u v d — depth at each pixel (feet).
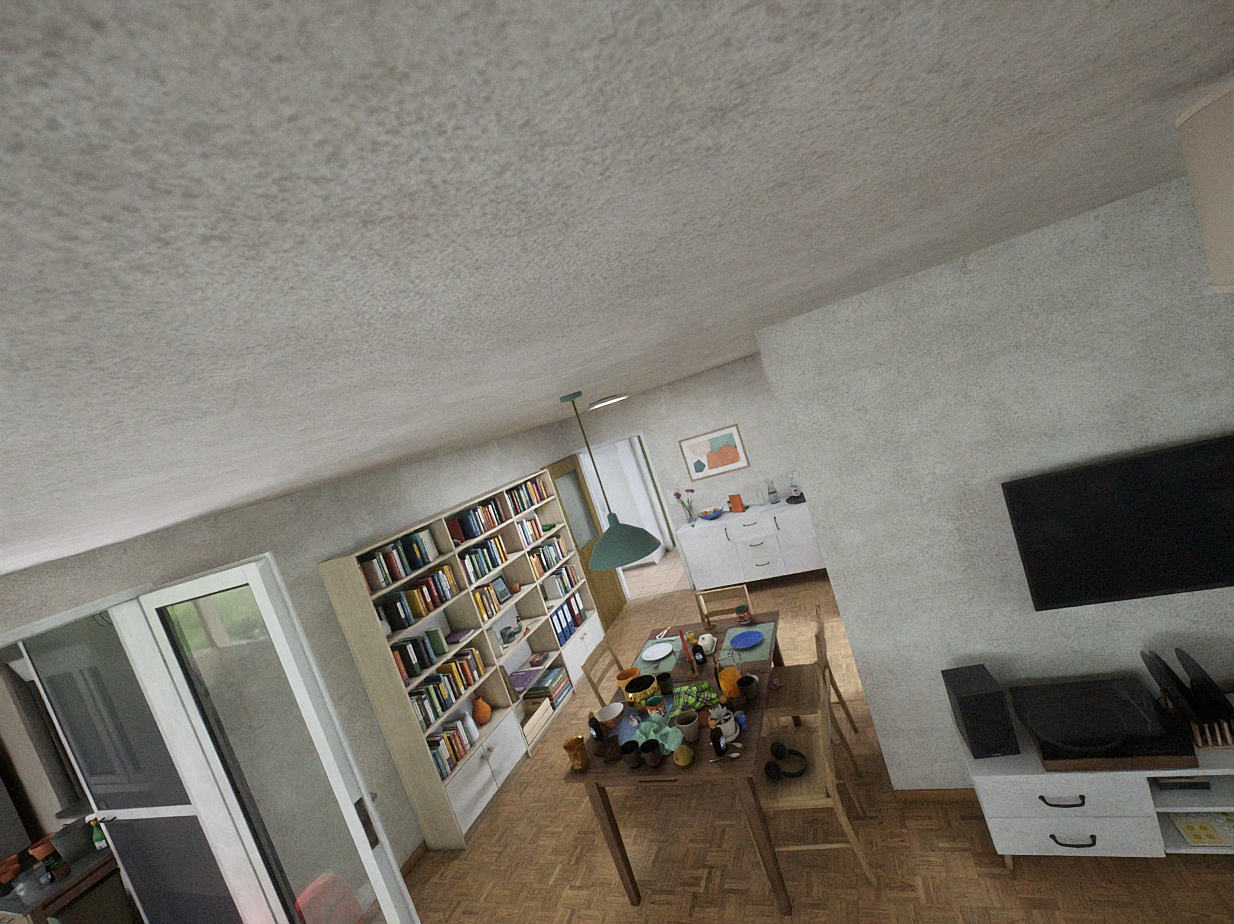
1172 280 6.227
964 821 7.901
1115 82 1.814
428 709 10.919
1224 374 6.236
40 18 0.515
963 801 8.202
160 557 8.346
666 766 7.500
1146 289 6.321
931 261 6.130
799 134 1.377
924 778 8.376
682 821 9.635
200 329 1.350
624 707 9.359
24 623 6.869
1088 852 6.519
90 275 0.962
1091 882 6.595
